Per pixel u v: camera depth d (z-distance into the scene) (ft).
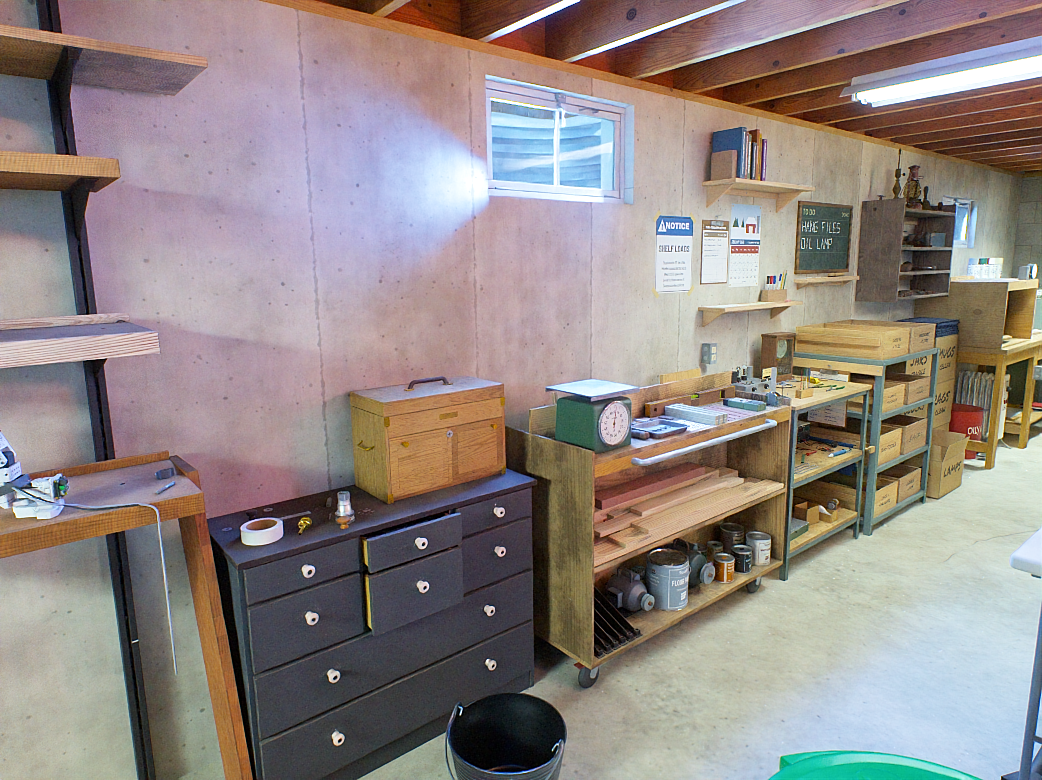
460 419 7.133
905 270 14.081
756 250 11.834
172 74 5.025
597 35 8.000
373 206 7.104
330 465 7.161
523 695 6.583
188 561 6.041
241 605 5.535
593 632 7.438
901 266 14.005
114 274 5.679
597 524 8.063
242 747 5.726
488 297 8.219
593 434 7.273
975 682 7.844
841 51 8.383
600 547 7.704
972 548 11.459
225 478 6.478
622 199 9.742
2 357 4.231
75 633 5.829
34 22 5.136
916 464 13.996
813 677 7.981
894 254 13.780
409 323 7.559
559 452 7.472
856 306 14.600
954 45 8.563
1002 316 15.171
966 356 15.870
